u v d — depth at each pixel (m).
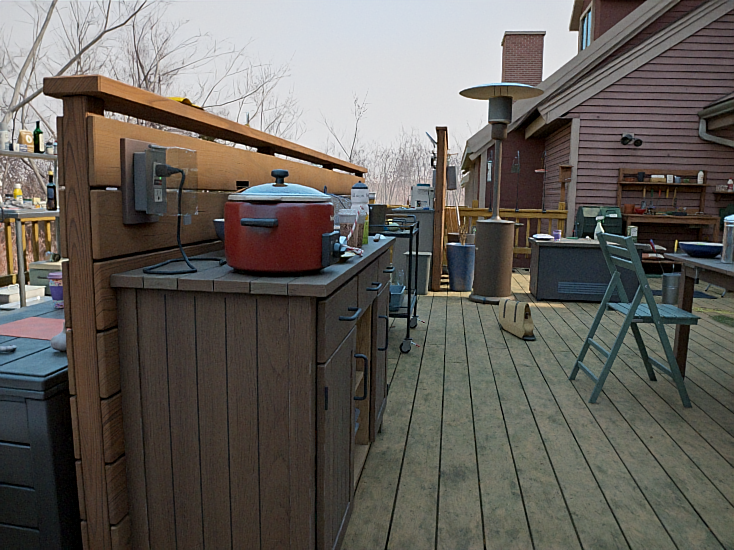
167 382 1.143
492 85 5.000
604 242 3.065
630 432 2.432
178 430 1.155
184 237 1.422
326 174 3.017
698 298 5.970
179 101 1.332
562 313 5.050
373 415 1.999
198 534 1.182
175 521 1.186
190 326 1.119
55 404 1.201
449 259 6.133
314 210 1.108
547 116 7.991
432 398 2.839
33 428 1.188
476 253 5.539
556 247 5.544
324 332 1.119
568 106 7.938
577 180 8.078
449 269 6.168
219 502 1.163
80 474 1.144
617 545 1.609
